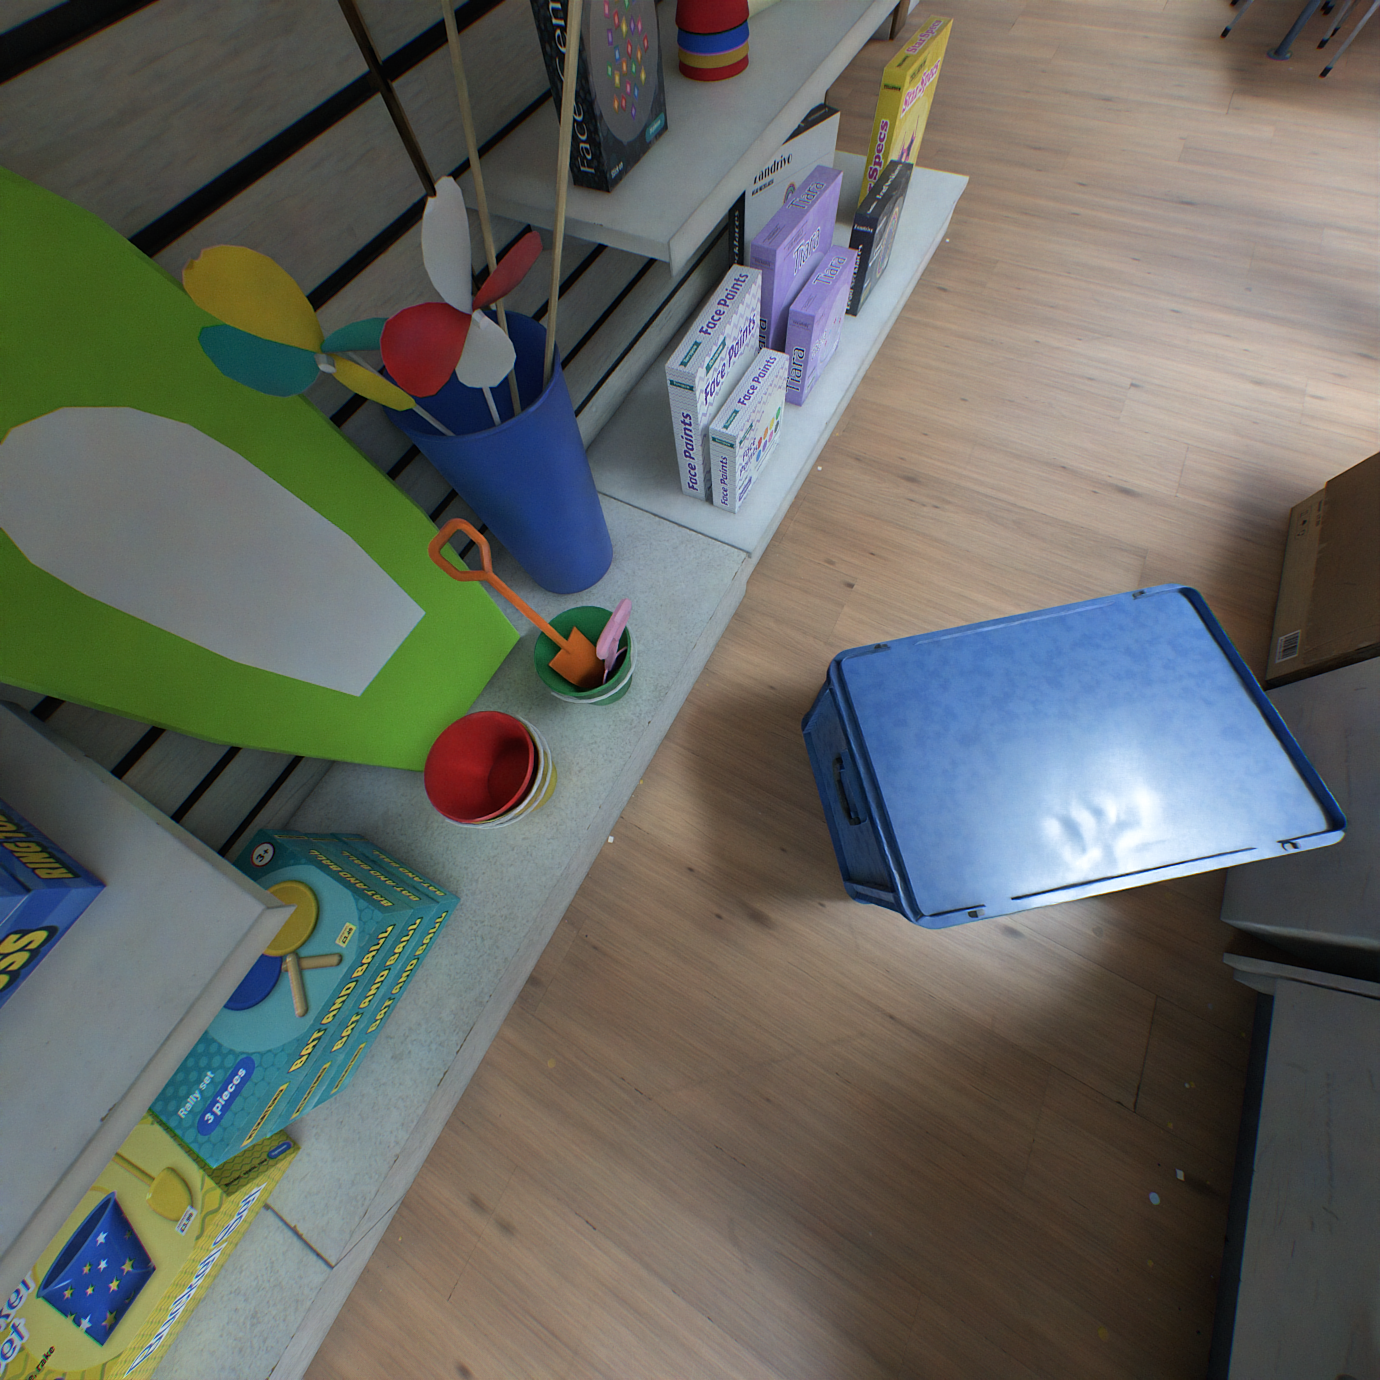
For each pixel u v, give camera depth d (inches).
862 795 25.23
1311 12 65.74
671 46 28.43
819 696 32.60
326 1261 24.19
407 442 28.27
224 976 14.40
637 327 42.48
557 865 30.19
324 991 22.01
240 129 17.60
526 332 25.50
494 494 25.78
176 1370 23.03
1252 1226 24.38
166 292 15.30
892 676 26.36
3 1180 12.73
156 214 16.74
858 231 41.75
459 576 24.70
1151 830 22.90
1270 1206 24.09
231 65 16.81
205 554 18.48
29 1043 13.85
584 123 21.30
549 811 31.40
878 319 47.44
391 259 23.59
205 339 14.46
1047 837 23.05
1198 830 22.79
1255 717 24.49
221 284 12.32
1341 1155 22.60
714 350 31.11
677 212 22.46
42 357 13.80
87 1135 12.98
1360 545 34.96
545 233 29.26
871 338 46.55
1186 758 23.97
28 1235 12.42
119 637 17.31
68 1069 13.56
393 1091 26.48
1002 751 24.60
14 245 12.80
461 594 29.57
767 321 38.54
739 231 42.08
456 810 26.19
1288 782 23.31
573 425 26.40
